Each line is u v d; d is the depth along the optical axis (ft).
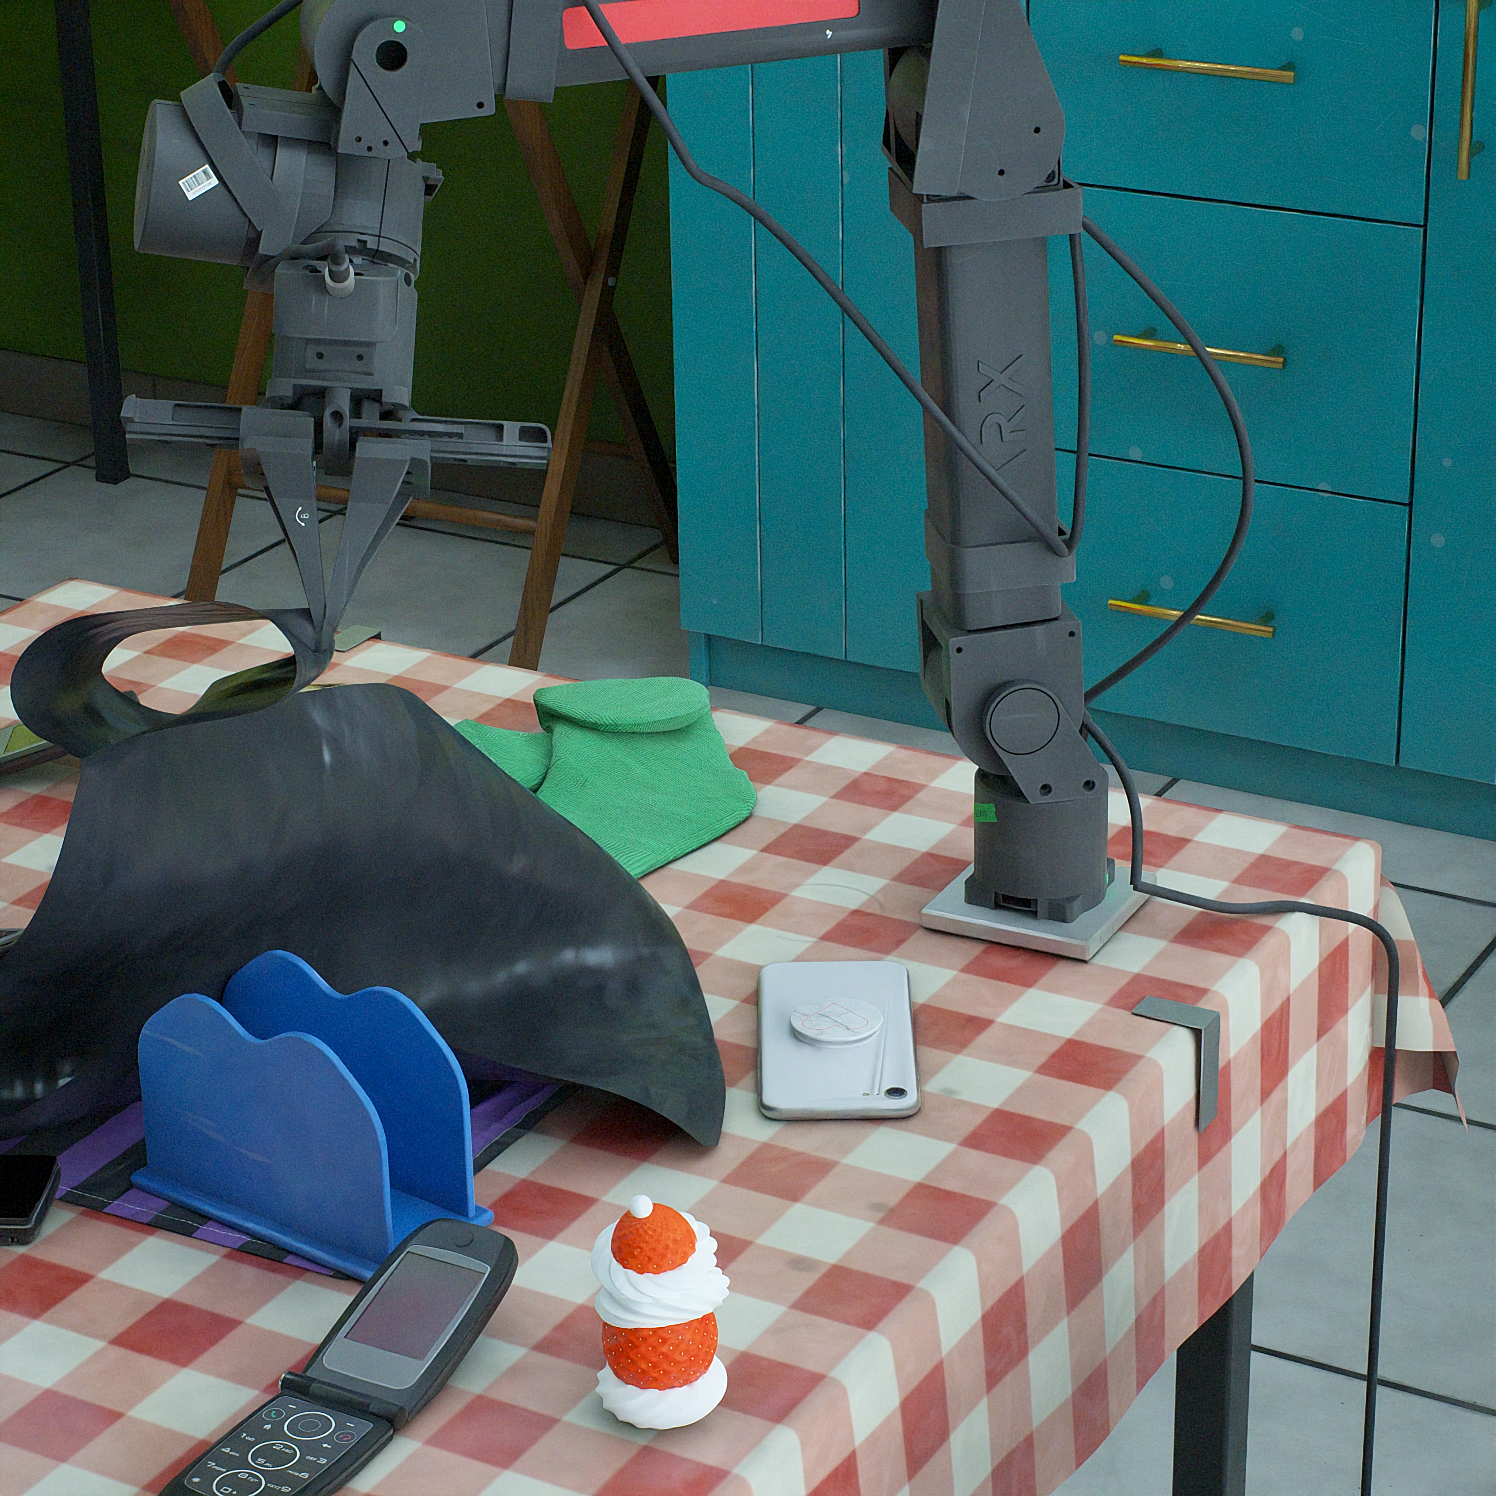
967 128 5.140
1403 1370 9.106
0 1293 4.823
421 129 14.548
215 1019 4.868
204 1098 4.936
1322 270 11.355
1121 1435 8.874
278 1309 4.775
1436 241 11.143
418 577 14.195
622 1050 5.359
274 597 14.031
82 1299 4.806
